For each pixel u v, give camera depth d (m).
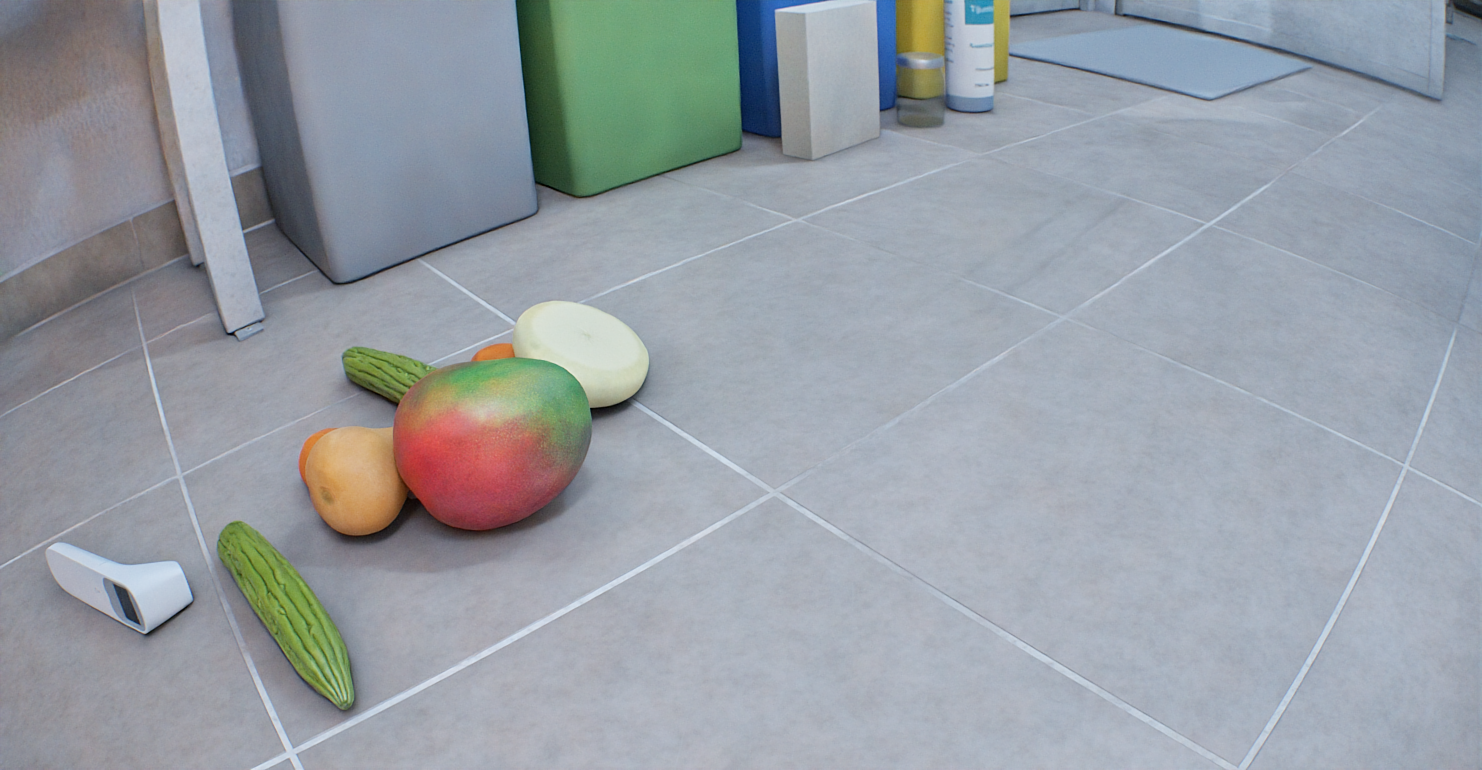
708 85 1.110
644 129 1.074
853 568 0.499
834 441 0.606
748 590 0.490
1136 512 0.517
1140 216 0.931
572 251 0.921
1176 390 0.629
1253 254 0.837
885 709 0.411
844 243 0.893
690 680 0.436
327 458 0.507
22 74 0.791
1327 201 0.982
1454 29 4.213
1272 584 0.447
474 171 0.949
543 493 0.524
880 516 0.536
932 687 0.420
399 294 0.865
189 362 0.777
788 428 0.622
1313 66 1.859
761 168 1.115
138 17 0.889
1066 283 0.792
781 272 0.841
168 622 0.468
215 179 0.751
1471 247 0.860
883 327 0.738
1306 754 0.343
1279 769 0.340
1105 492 0.537
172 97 0.688
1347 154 1.176
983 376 0.664
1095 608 0.453
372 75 0.827
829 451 0.596
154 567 0.464
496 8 0.887
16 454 0.646
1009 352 0.693
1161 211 0.944
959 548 0.506
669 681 0.436
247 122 1.062
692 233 0.940
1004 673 0.423
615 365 0.635
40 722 0.379
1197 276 0.795
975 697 0.412
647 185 1.087
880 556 0.507
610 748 0.400
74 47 0.836
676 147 1.115
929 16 1.321
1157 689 0.399
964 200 0.984
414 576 0.509
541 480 0.518
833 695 0.422
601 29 0.981
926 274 0.821
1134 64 1.663
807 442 0.607
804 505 0.550
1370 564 0.445
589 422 0.538
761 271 0.846
